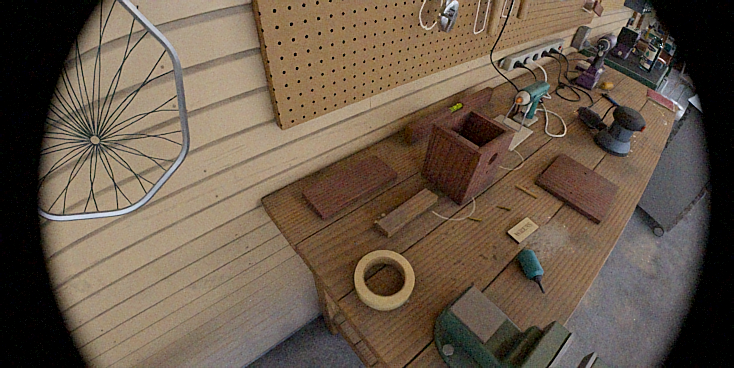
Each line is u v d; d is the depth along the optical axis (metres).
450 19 0.600
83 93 0.331
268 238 0.780
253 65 0.481
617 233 0.645
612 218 0.676
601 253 0.605
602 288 1.503
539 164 0.799
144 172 0.464
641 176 0.794
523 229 0.633
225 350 0.993
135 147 0.428
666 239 1.745
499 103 1.016
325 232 0.614
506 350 0.399
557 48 1.212
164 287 0.637
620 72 1.385
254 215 0.699
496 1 0.678
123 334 0.624
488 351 0.400
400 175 0.742
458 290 0.539
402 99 0.803
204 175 0.541
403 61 0.666
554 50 1.156
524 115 0.850
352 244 0.597
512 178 0.754
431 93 0.872
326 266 0.561
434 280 0.551
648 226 1.819
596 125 0.907
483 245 0.610
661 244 1.716
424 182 0.729
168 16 0.351
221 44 0.424
